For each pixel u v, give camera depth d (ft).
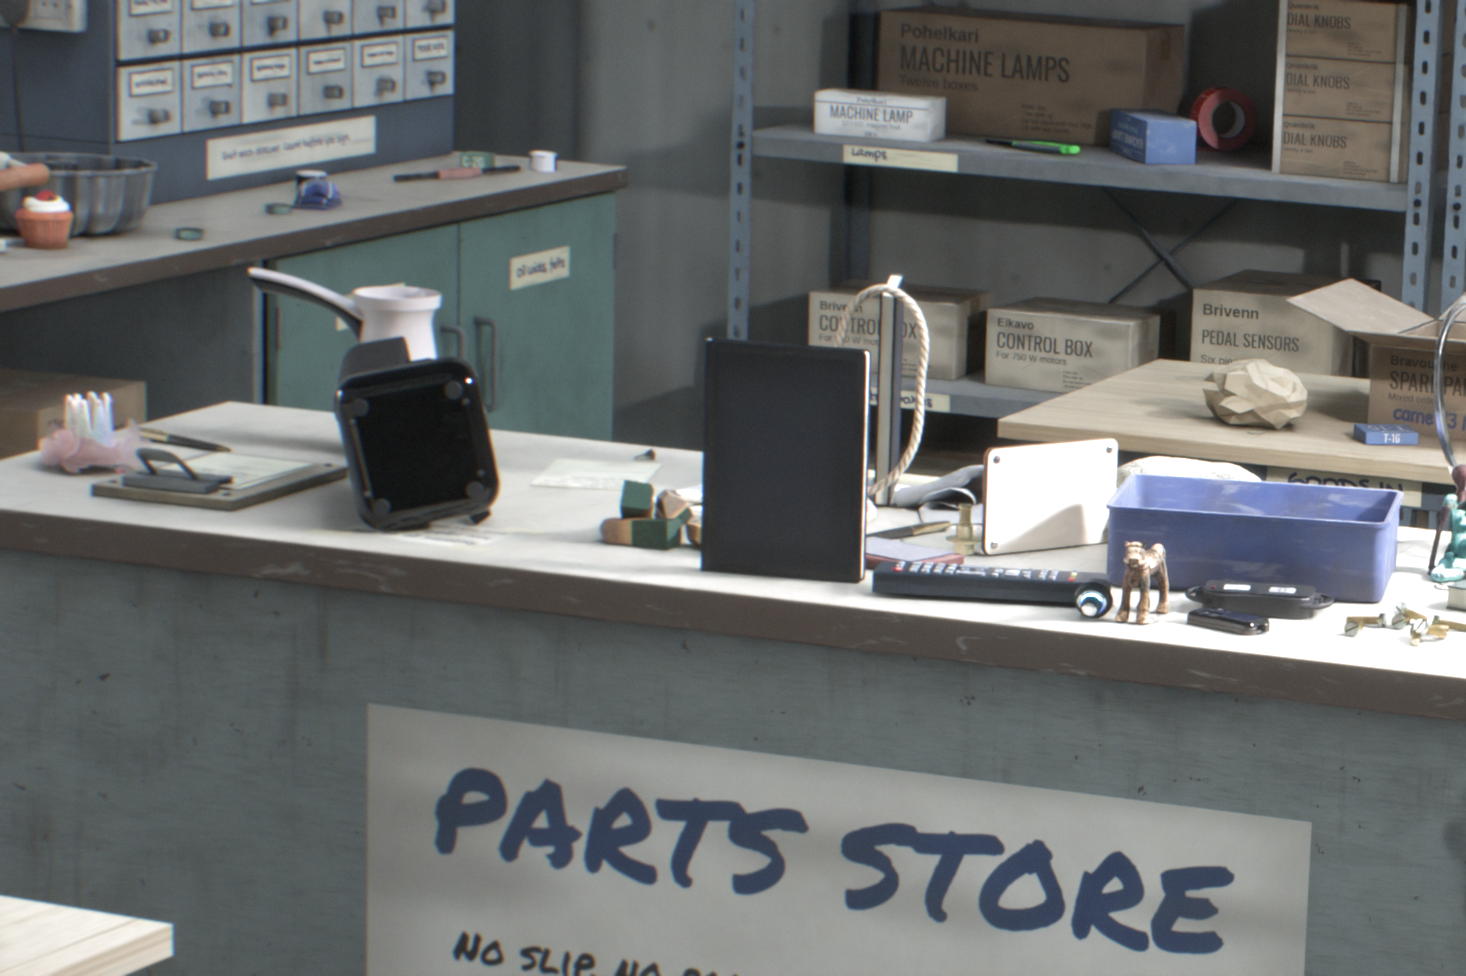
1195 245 24.886
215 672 13.193
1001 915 12.602
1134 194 24.933
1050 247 25.138
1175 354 25.044
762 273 25.680
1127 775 12.409
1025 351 23.892
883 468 13.909
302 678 13.112
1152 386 19.098
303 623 13.076
